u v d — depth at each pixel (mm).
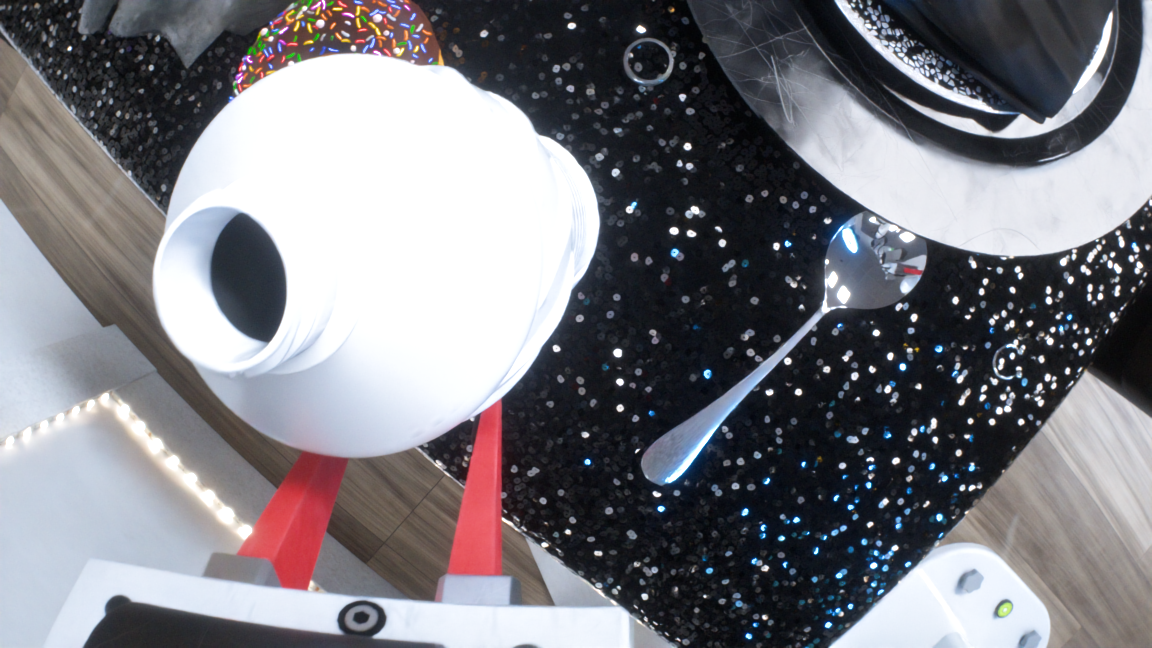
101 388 1013
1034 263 329
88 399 968
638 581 376
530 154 144
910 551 362
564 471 367
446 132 121
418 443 138
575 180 301
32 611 621
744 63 305
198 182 120
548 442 364
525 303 131
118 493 900
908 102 315
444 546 1195
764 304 344
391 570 1213
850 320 342
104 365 1060
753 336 347
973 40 278
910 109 315
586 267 326
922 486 355
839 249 332
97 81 345
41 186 1131
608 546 373
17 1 337
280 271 188
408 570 1210
